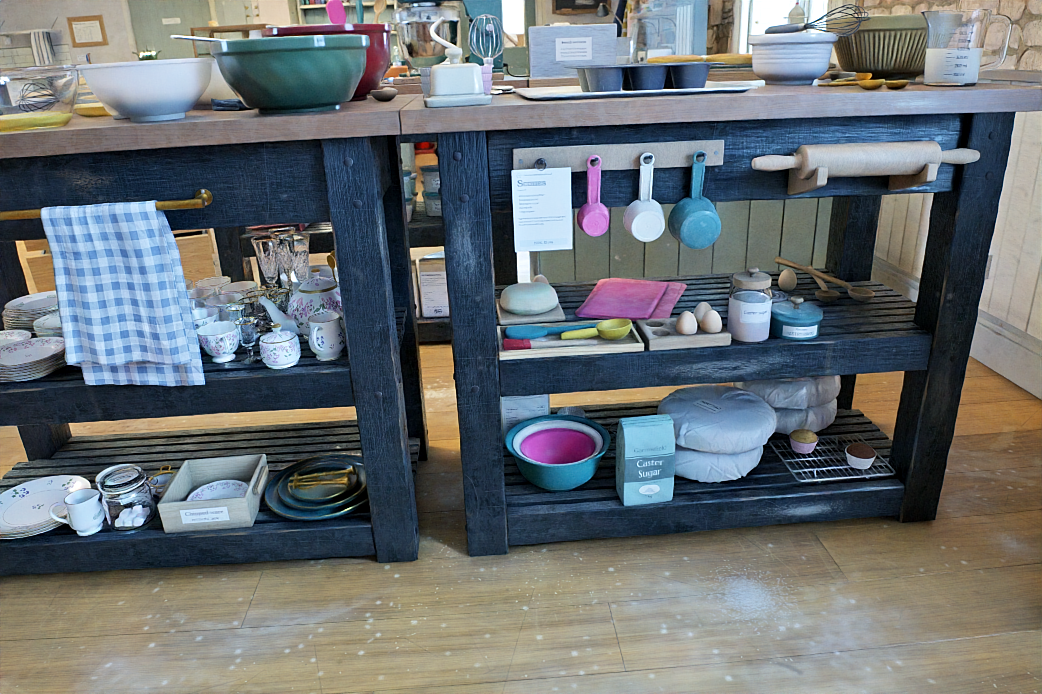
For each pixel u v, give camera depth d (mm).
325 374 1434
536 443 1731
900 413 1631
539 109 1241
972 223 1399
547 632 1394
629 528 1616
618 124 1259
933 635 1337
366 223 1326
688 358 1472
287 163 1296
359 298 1376
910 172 1273
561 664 1318
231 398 1440
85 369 1366
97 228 1239
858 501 1631
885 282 3035
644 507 1599
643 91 1307
